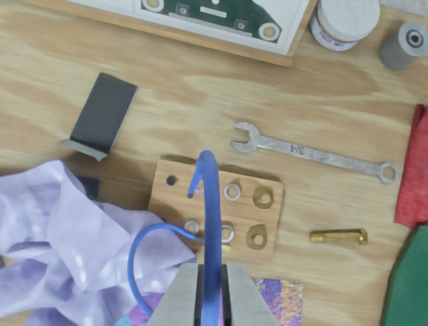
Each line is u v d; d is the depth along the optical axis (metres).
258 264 0.460
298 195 0.484
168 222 0.426
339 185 0.497
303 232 0.477
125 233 0.340
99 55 0.467
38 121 0.441
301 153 0.489
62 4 0.453
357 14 0.483
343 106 0.517
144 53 0.478
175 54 0.485
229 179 0.447
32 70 0.449
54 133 0.442
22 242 0.350
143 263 0.349
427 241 0.485
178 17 0.464
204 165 0.136
